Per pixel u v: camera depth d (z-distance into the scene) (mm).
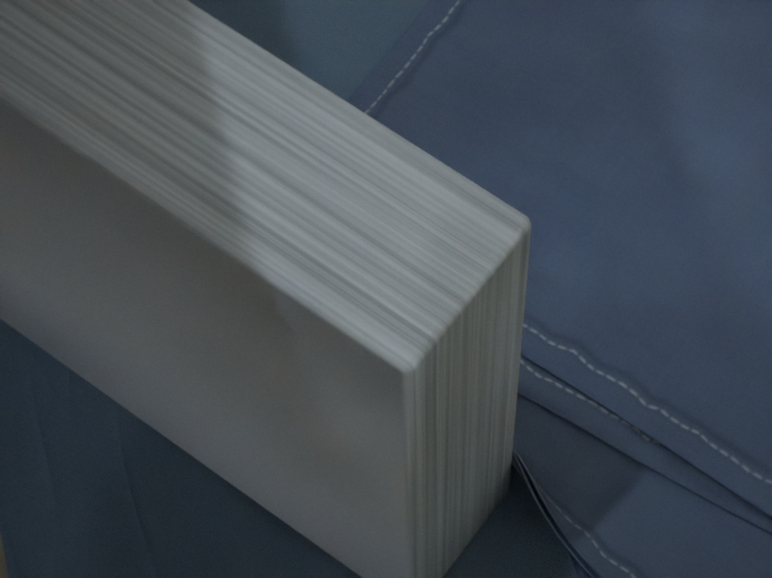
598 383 497
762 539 482
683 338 502
